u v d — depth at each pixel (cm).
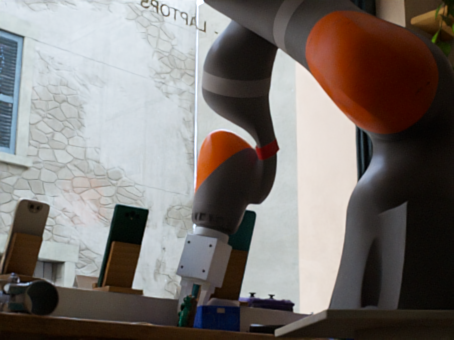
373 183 120.2
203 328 153.1
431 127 126.0
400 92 119.0
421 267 108.8
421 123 124.7
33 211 147.3
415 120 123.4
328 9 132.7
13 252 144.7
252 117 160.5
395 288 109.4
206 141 169.2
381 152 129.9
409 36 122.9
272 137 164.7
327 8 133.1
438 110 124.9
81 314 151.0
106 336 131.1
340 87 122.2
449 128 126.9
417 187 117.6
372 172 124.4
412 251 109.2
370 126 124.8
